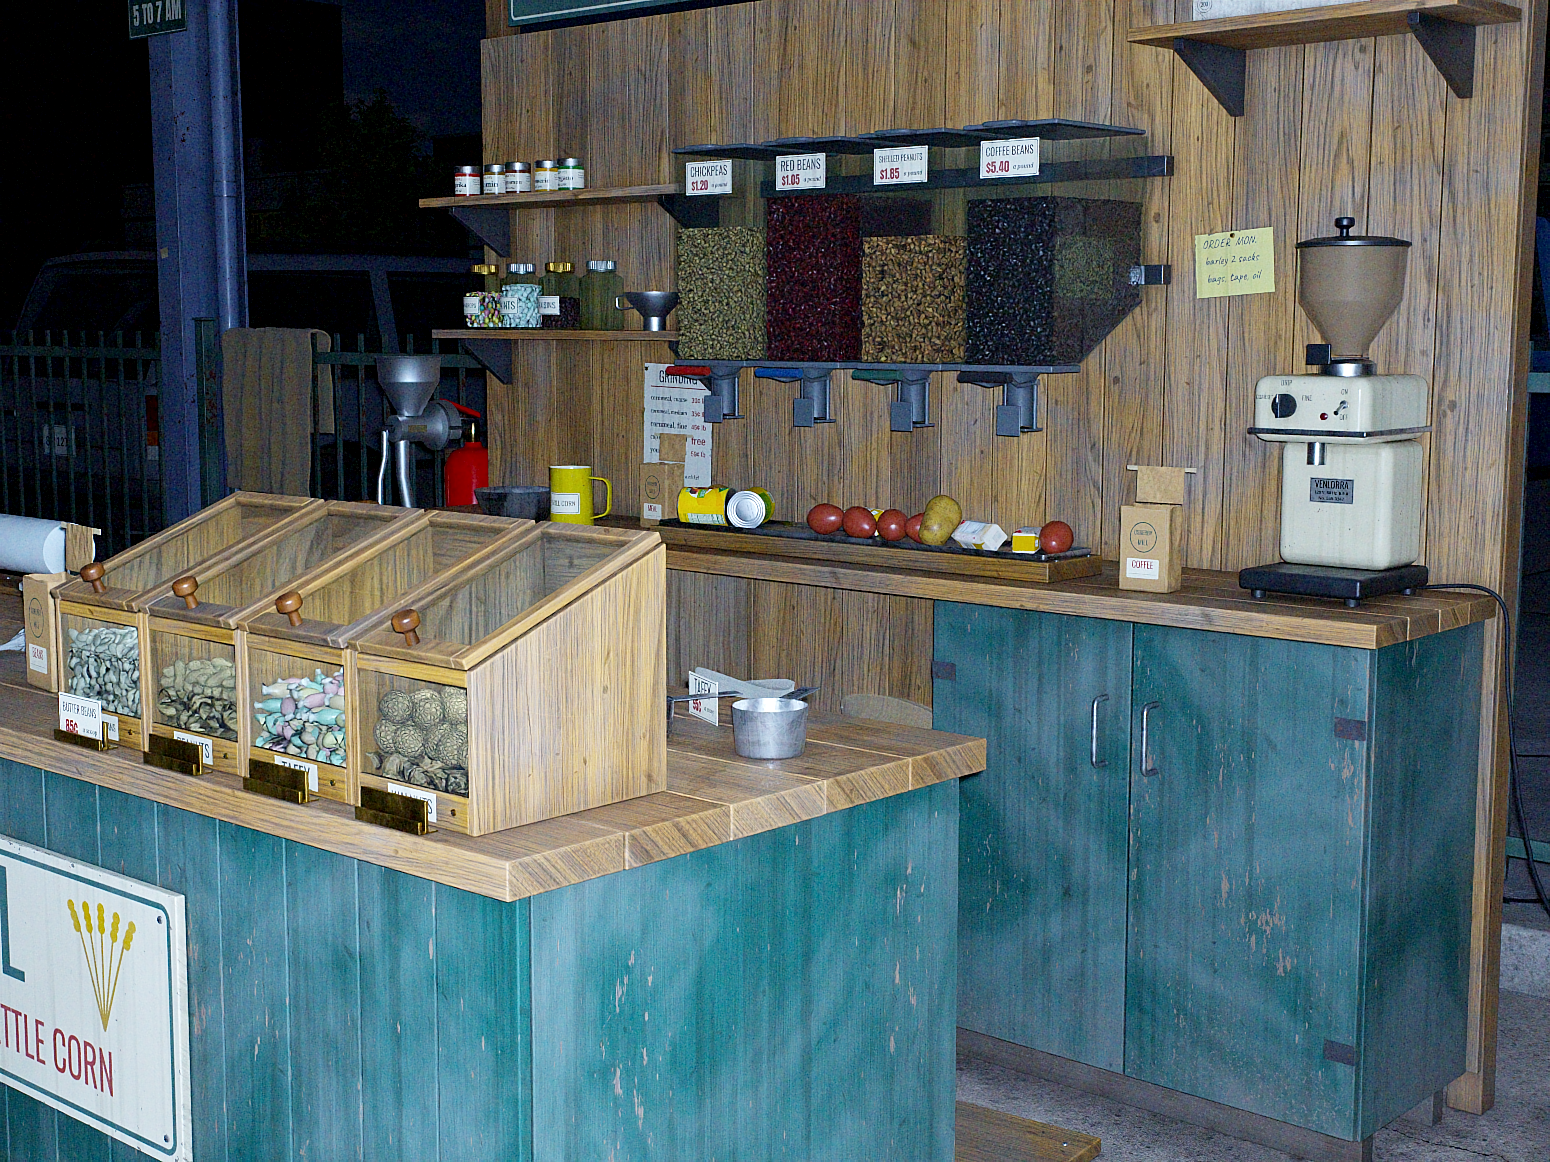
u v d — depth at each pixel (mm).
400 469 4433
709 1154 1981
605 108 4526
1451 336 3280
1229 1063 3209
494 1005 1799
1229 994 3197
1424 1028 3239
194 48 7011
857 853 2116
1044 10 3737
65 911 2270
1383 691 3025
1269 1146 3254
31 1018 2344
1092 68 3679
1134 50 3619
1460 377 3276
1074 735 3347
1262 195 3478
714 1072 1976
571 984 1821
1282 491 3302
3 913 2367
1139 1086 3409
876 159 3625
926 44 3922
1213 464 3589
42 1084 2341
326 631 1923
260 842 2022
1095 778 3327
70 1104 2301
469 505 4849
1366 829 3028
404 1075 1898
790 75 4159
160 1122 2173
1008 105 3808
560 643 1859
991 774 3468
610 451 4619
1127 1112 3399
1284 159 3445
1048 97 3748
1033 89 3768
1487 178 3218
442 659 1798
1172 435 3638
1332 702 3032
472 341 4719
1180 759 3216
